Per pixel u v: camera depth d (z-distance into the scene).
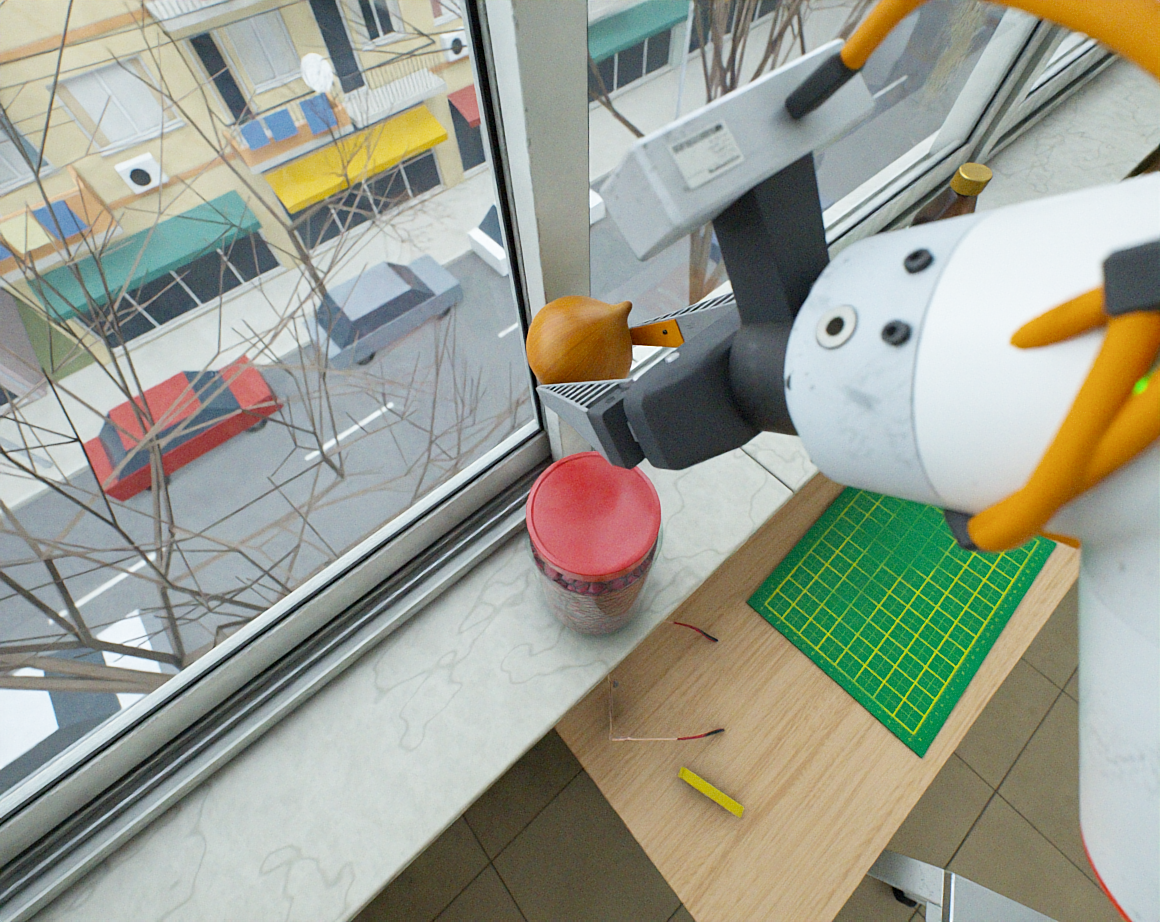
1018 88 0.731
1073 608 1.402
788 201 0.155
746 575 0.685
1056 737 1.254
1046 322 0.093
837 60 0.132
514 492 0.578
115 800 0.448
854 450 0.139
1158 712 0.107
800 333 0.144
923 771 0.568
